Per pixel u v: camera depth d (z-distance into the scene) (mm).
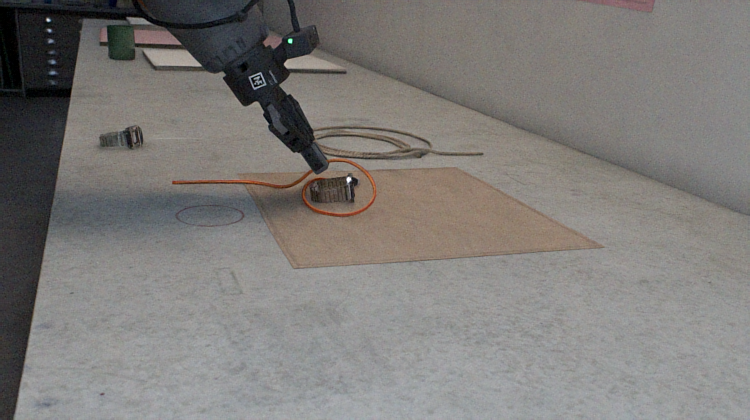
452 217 932
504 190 1077
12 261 2926
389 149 1292
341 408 502
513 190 1081
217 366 545
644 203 1058
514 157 1295
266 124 1434
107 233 798
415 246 819
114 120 1373
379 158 1221
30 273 2826
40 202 3650
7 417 1942
